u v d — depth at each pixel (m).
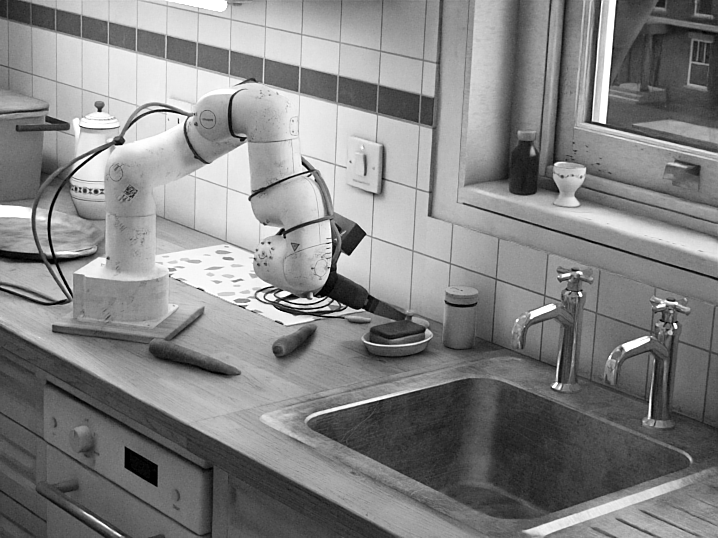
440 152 2.753
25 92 3.785
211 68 3.206
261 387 2.459
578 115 2.679
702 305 2.363
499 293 2.679
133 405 2.408
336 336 2.709
